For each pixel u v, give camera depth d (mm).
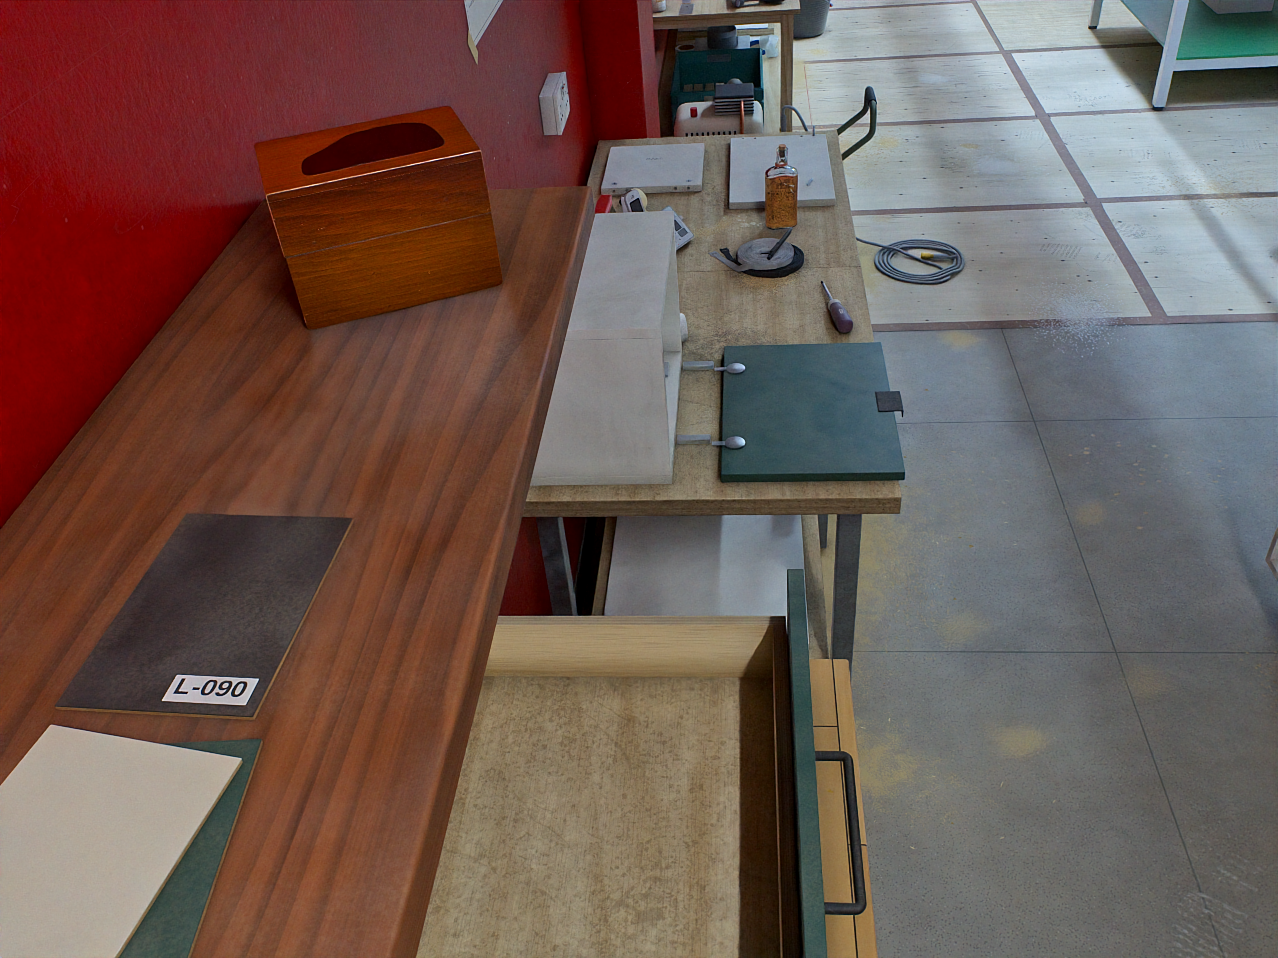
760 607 2260
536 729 1240
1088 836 2135
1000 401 3281
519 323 772
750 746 1199
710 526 2469
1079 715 2362
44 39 683
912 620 2614
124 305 766
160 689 520
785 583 2309
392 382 724
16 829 460
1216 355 3387
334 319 787
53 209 689
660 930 1040
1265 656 2451
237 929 423
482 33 1798
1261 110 4842
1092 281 3791
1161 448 3052
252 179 965
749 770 1175
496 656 1285
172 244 830
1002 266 3919
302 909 428
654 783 1171
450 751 491
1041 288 3779
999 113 5036
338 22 1172
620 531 2478
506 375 720
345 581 575
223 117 913
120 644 546
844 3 6553
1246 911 1995
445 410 693
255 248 900
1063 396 3278
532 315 780
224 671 526
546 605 2287
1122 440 3093
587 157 2944
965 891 2065
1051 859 2103
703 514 1796
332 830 455
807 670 1098
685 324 2119
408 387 717
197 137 870
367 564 584
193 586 576
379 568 581
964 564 2750
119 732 505
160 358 771
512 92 2025
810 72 5653
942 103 5184
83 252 720
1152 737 2304
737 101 3626
